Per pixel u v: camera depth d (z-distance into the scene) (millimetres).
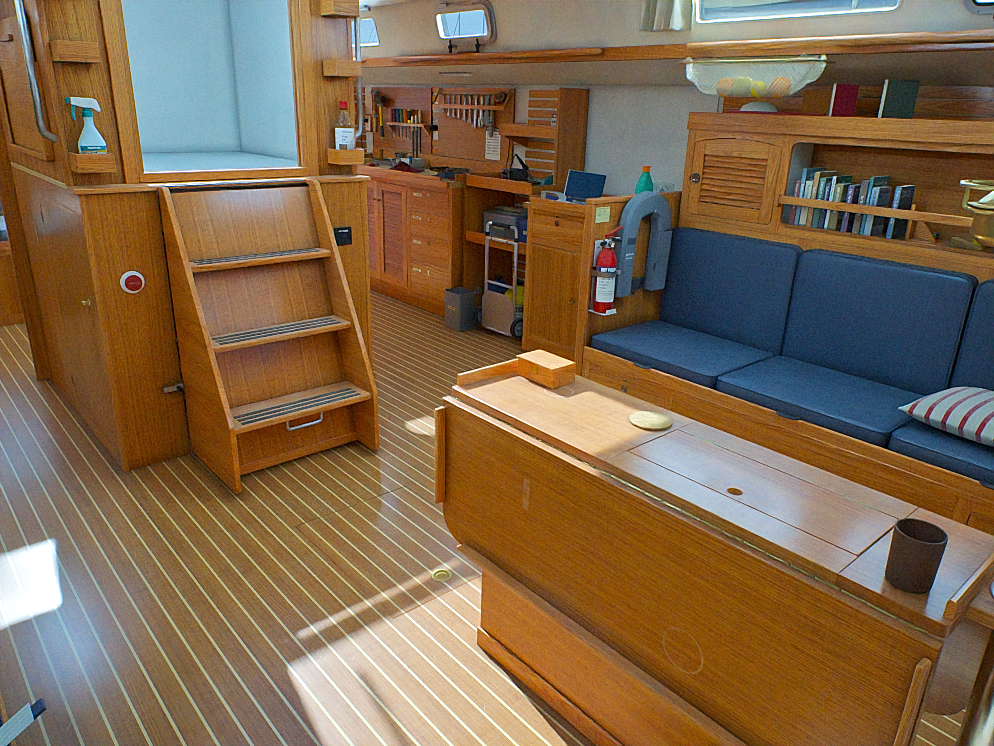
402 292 5192
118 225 2499
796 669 1110
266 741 1621
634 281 3270
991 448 2175
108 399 2700
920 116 2893
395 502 2603
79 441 2981
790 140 2886
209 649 1885
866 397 2543
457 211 4518
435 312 4933
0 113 3172
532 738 1650
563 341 4008
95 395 2870
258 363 2770
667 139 3796
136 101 3498
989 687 1034
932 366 2589
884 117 2645
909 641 967
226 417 2501
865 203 2750
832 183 2822
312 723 1671
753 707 1187
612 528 1351
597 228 3021
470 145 4967
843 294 2771
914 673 945
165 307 2680
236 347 2587
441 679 1811
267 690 1760
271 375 2801
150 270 2609
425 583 2171
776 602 1112
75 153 2441
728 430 2689
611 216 3058
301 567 2226
